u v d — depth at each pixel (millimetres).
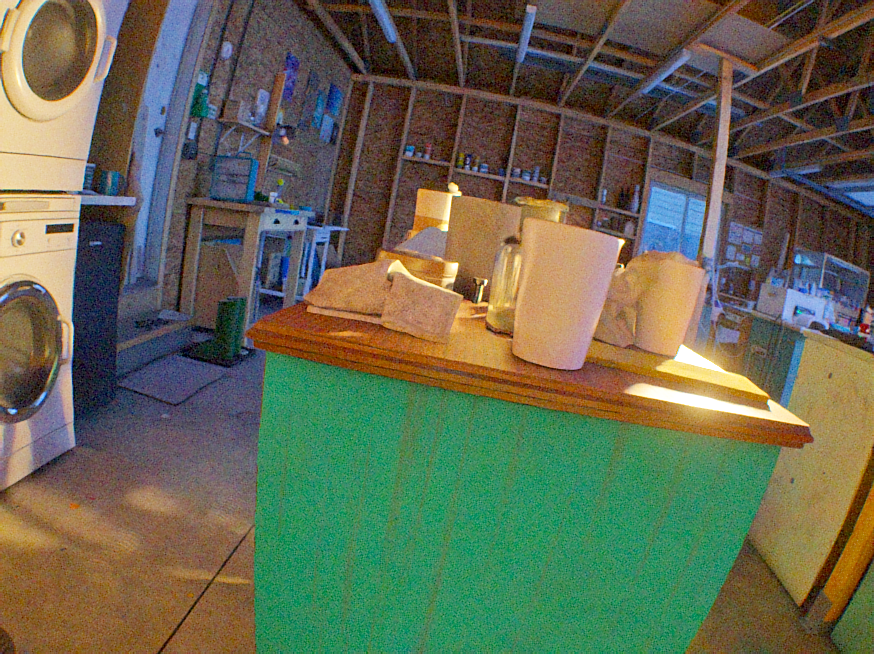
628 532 396
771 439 357
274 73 3952
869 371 1275
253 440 2067
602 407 359
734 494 383
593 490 392
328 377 393
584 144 6138
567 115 5986
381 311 444
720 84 3140
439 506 404
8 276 1123
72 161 1300
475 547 409
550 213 464
